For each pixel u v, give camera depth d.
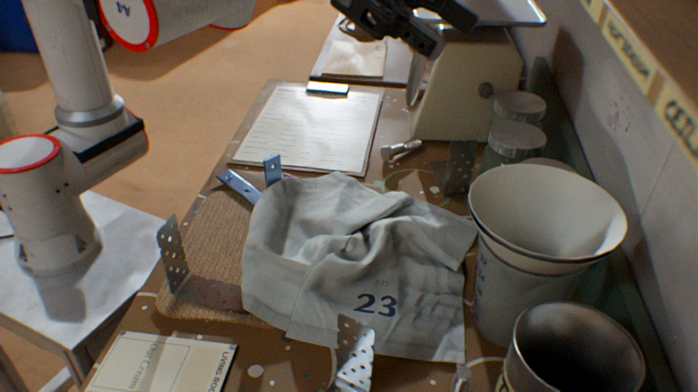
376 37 0.454
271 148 0.905
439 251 0.669
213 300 0.628
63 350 0.825
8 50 3.289
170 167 2.311
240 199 0.788
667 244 0.499
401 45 1.355
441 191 0.819
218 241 0.714
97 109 0.904
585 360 0.484
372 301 0.630
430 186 0.832
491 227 0.564
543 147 0.688
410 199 0.768
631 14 0.335
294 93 1.073
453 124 0.911
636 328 0.502
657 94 0.270
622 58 0.318
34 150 0.858
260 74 3.093
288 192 0.763
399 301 0.631
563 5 0.942
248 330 0.603
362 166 0.868
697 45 0.295
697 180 0.459
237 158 0.878
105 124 0.916
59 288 0.904
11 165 0.823
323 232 0.715
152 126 2.591
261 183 0.831
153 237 1.011
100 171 0.934
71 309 0.868
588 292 0.628
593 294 0.612
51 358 1.526
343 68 1.225
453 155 0.762
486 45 0.825
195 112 2.712
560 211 0.571
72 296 0.890
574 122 0.815
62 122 0.903
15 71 3.066
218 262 0.682
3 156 0.843
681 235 0.476
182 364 0.560
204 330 0.602
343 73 1.203
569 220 0.563
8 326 0.891
